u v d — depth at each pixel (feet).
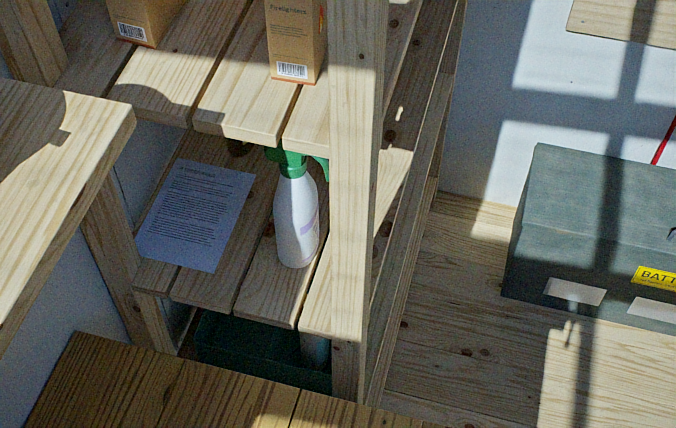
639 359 6.444
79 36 2.630
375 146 2.367
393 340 6.044
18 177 1.752
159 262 3.501
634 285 6.155
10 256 1.627
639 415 6.157
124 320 3.753
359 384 3.644
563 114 6.324
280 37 2.356
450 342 6.535
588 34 5.661
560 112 6.316
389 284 4.888
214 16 2.690
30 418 3.070
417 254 6.521
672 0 5.201
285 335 4.592
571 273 6.253
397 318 6.158
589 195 6.012
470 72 6.240
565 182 6.088
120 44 2.607
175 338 4.626
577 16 5.494
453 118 6.692
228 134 2.422
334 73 2.090
